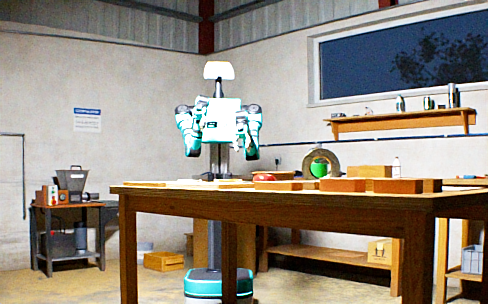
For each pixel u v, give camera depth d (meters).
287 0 5.187
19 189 4.452
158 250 5.535
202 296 2.942
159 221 5.541
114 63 5.118
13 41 4.365
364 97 4.247
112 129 5.123
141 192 1.972
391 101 4.071
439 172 3.750
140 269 4.616
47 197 4.140
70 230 4.813
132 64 5.269
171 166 5.645
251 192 1.497
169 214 1.903
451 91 3.537
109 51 5.073
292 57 4.907
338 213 1.309
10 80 4.364
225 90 5.688
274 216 1.487
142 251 4.857
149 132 5.436
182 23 5.956
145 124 5.399
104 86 5.046
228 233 2.549
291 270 4.561
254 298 3.530
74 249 4.381
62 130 4.741
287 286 3.902
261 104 5.253
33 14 4.664
